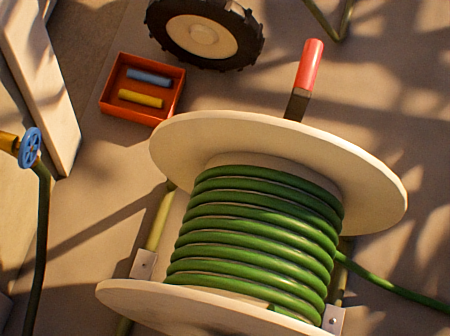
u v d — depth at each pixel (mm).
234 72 1482
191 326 959
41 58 1027
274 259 875
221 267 870
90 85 1449
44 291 1275
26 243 1285
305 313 885
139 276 1272
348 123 1454
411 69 1516
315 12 1395
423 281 1332
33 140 902
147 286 800
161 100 1418
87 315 1264
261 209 899
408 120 1467
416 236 1367
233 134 909
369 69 1509
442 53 1538
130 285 819
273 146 908
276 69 1492
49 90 1104
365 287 1320
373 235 1362
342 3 1572
